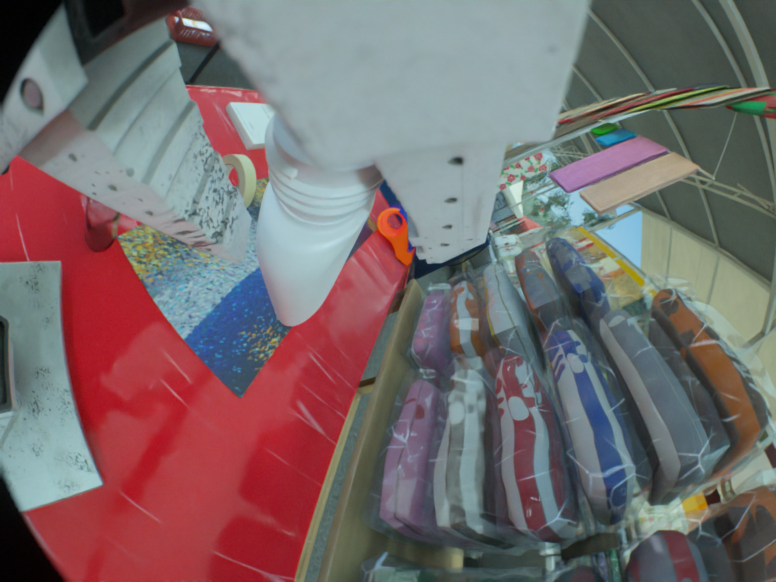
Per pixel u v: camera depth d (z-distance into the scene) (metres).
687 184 2.282
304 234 0.053
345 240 0.058
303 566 0.391
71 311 0.073
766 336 1.234
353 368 0.410
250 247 0.305
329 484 0.639
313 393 0.315
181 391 0.161
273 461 0.216
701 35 0.626
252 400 0.232
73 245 0.079
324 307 0.407
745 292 1.917
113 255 0.124
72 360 0.064
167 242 0.189
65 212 0.066
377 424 0.371
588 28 1.591
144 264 0.158
